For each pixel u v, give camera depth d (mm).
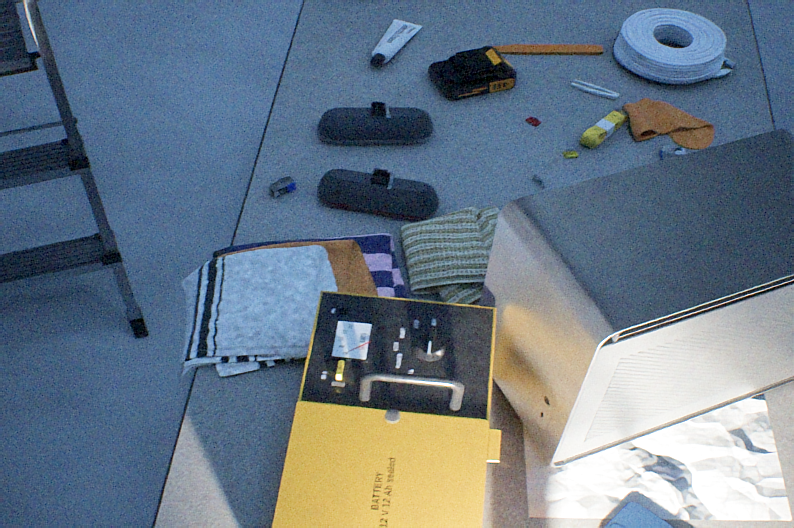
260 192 1537
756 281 1071
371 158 1595
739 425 1309
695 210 1135
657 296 1052
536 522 1209
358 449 1079
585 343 1052
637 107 1685
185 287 1445
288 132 1625
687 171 1175
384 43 1741
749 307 1102
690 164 1183
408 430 1097
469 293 1404
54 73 1898
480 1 1879
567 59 1780
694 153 1195
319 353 1160
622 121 1671
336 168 1577
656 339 1071
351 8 1845
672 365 1142
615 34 1835
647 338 1060
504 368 1271
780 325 1178
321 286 1372
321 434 1089
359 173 1504
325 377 1139
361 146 1612
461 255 1420
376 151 1606
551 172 1595
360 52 1764
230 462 1241
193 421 1276
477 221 1475
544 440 1229
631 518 1208
